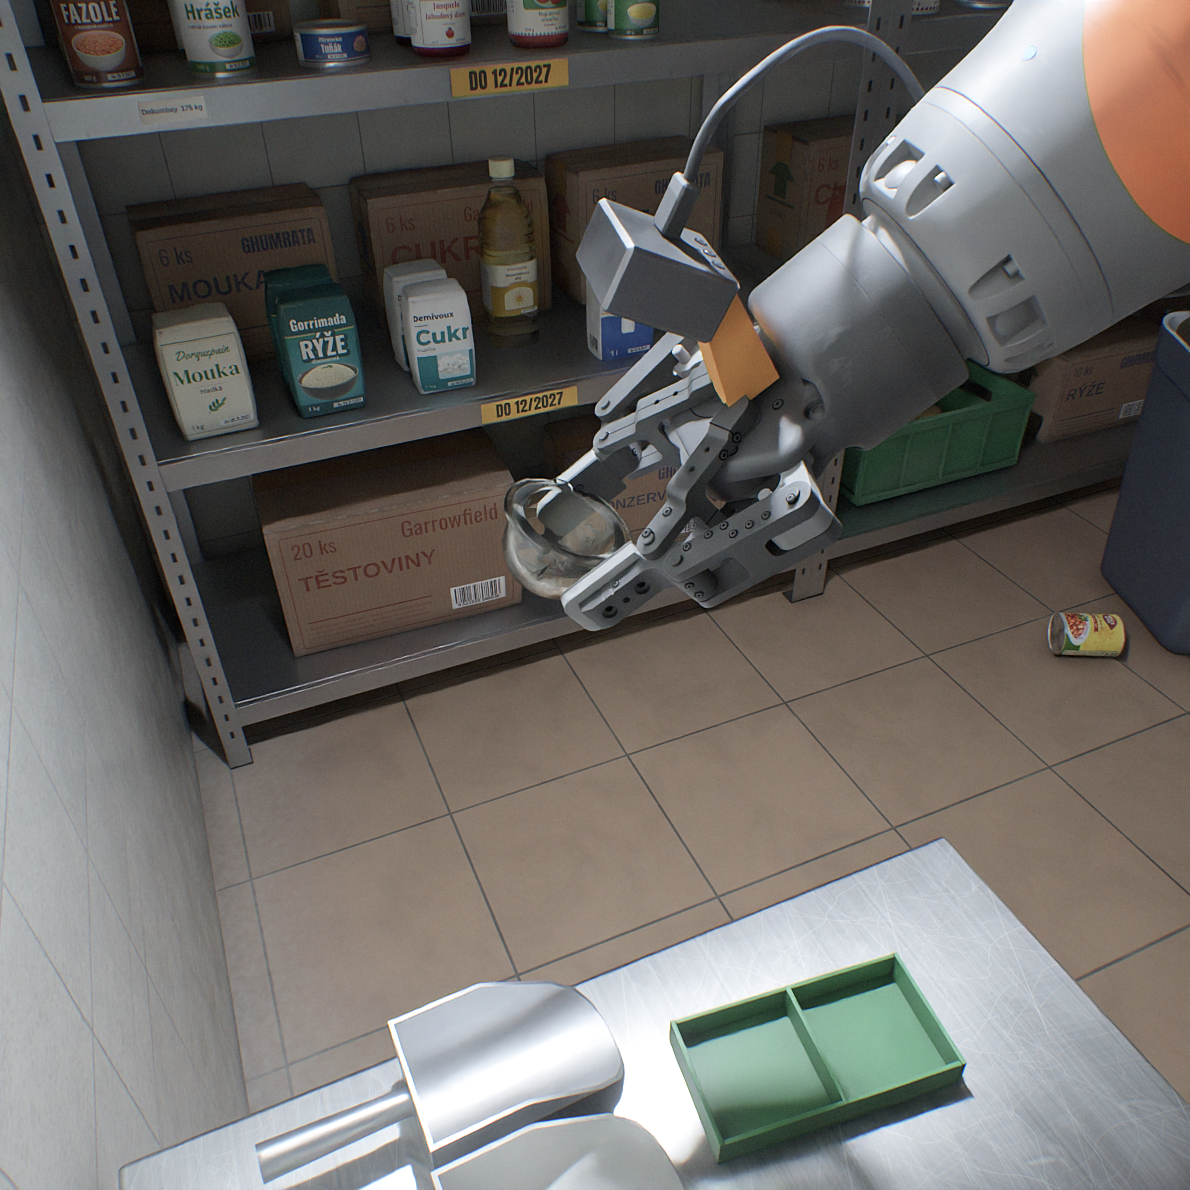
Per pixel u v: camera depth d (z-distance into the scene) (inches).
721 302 12.78
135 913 32.79
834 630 73.21
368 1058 47.86
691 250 12.95
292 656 64.79
